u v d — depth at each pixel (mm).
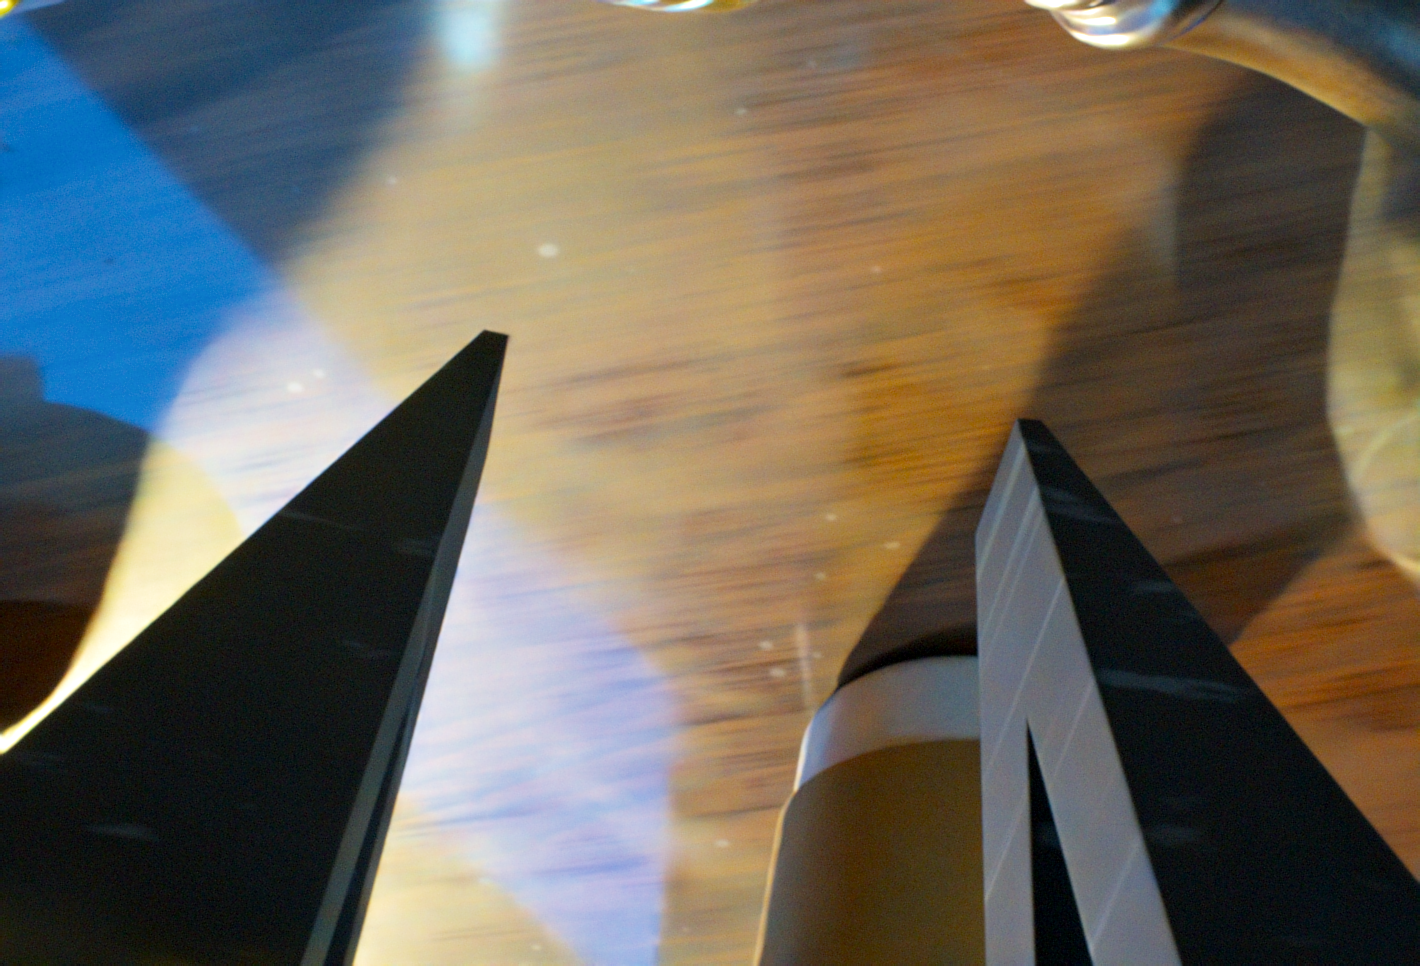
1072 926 176
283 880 144
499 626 425
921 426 384
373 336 375
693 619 421
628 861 476
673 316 369
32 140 350
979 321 367
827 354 374
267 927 141
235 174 353
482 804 464
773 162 347
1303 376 373
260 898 143
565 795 461
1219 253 355
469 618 424
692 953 499
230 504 405
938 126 341
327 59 337
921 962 388
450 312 371
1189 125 339
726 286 364
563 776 457
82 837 143
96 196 357
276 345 378
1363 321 364
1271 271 357
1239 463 387
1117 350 370
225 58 338
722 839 469
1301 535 399
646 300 367
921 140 343
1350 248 353
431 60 336
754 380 379
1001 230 354
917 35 330
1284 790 163
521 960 504
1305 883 157
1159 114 337
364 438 174
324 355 379
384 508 169
